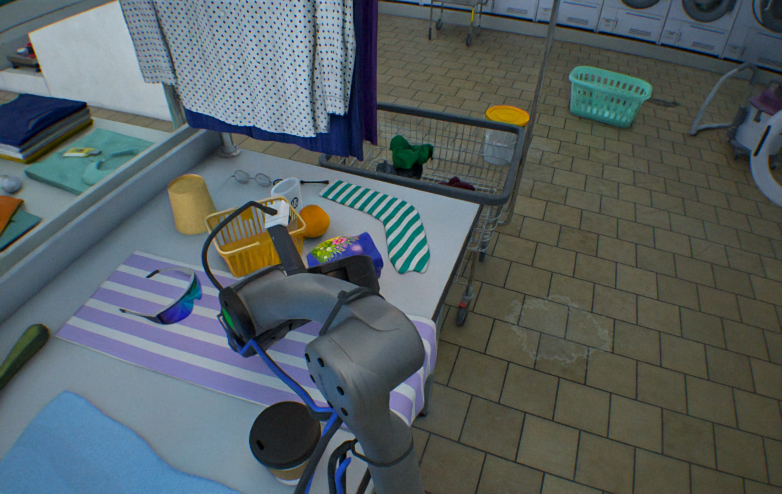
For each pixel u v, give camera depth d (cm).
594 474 153.8
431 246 100.1
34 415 66.8
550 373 184.3
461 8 531.2
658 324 204.9
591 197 278.4
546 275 226.3
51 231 91.9
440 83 401.4
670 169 308.4
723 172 310.0
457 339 195.4
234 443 66.1
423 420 167.6
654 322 205.8
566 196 278.1
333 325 39.0
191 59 86.4
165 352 76.8
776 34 427.2
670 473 153.8
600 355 191.5
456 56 455.2
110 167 116.4
